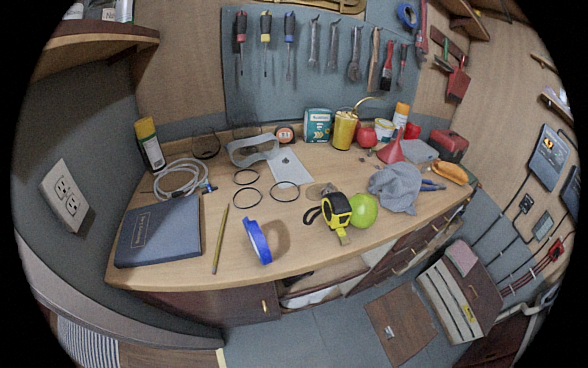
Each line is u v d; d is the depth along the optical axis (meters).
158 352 0.485
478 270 0.634
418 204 0.400
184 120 0.503
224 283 0.247
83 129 0.167
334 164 0.522
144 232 0.271
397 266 0.743
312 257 0.292
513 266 0.398
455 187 0.467
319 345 0.709
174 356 0.508
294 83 0.531
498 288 0.471
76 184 0.153
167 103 0.443
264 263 0.242
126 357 0.325
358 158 0.560
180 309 0.348
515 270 0.367
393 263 0.629
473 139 0.757
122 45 0.167
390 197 0.389
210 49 0.389
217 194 0.401
